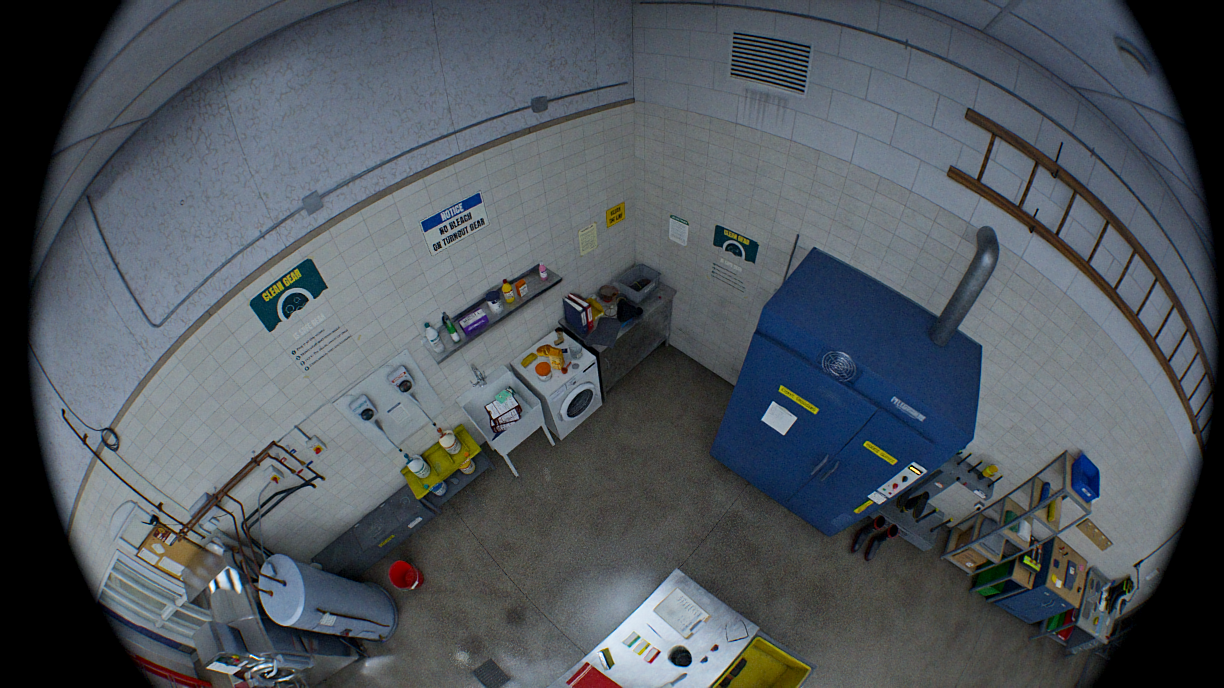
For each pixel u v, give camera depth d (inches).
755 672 70.56
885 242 82.28
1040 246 47.04
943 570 89.96
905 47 50.15
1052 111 29.58
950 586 83.82
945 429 58.83
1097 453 39.11
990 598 69.78
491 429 127.14
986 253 53.53
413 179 75.43
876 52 56.10
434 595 99.74
